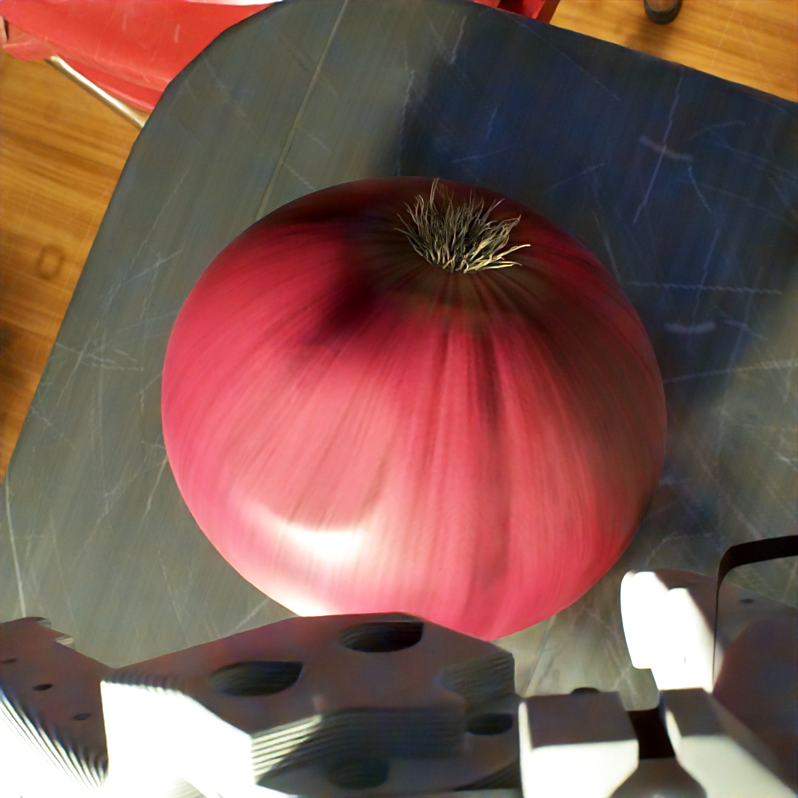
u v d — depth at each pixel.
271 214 0.209
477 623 0.189
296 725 0.074
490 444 0.179
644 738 0.087
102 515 0.264
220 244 0.265
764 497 0.235
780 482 0.235
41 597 0.265
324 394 0.181
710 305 0.242
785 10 0.994
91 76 0.684
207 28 0.582
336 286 0.185
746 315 0.240
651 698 0.235
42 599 0.265
